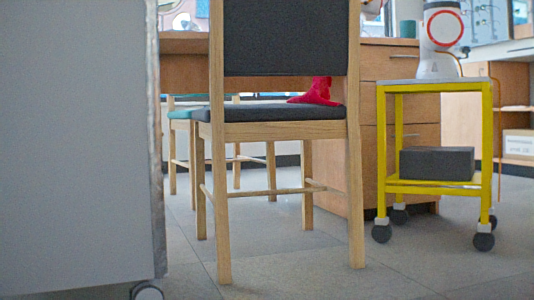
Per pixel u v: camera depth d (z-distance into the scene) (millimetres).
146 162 1038
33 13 928
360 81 1864
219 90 1262
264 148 3891
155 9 1026
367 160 1870
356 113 1367
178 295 1183
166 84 2007
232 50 1257
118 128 1010
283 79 2168
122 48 1006
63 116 963
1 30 904
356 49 1337
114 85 1003
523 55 2816
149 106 1030
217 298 1161
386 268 1346
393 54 1885
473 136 3292
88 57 978
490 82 1487
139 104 1026
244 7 1242
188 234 1800
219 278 1256
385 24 4287
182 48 1847
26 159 936
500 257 1381
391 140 1900
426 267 1336
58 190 964
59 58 954
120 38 1003
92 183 992
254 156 3865
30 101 934
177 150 3673
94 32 980
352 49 1334
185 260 1476
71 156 972
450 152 1517
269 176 2413
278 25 1277
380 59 1868
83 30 971
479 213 1988
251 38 1263
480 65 3187
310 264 1411
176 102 3633
